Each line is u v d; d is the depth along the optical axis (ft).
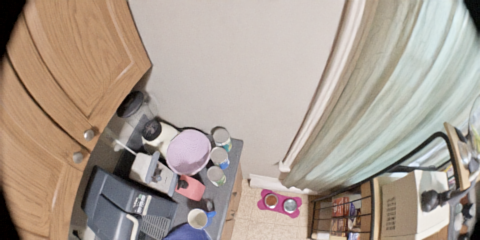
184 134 2.390
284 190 4.447
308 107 1.696
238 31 1.125
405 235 0.801
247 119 2.159
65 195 0.482
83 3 0.374
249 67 1.427
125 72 1.096
